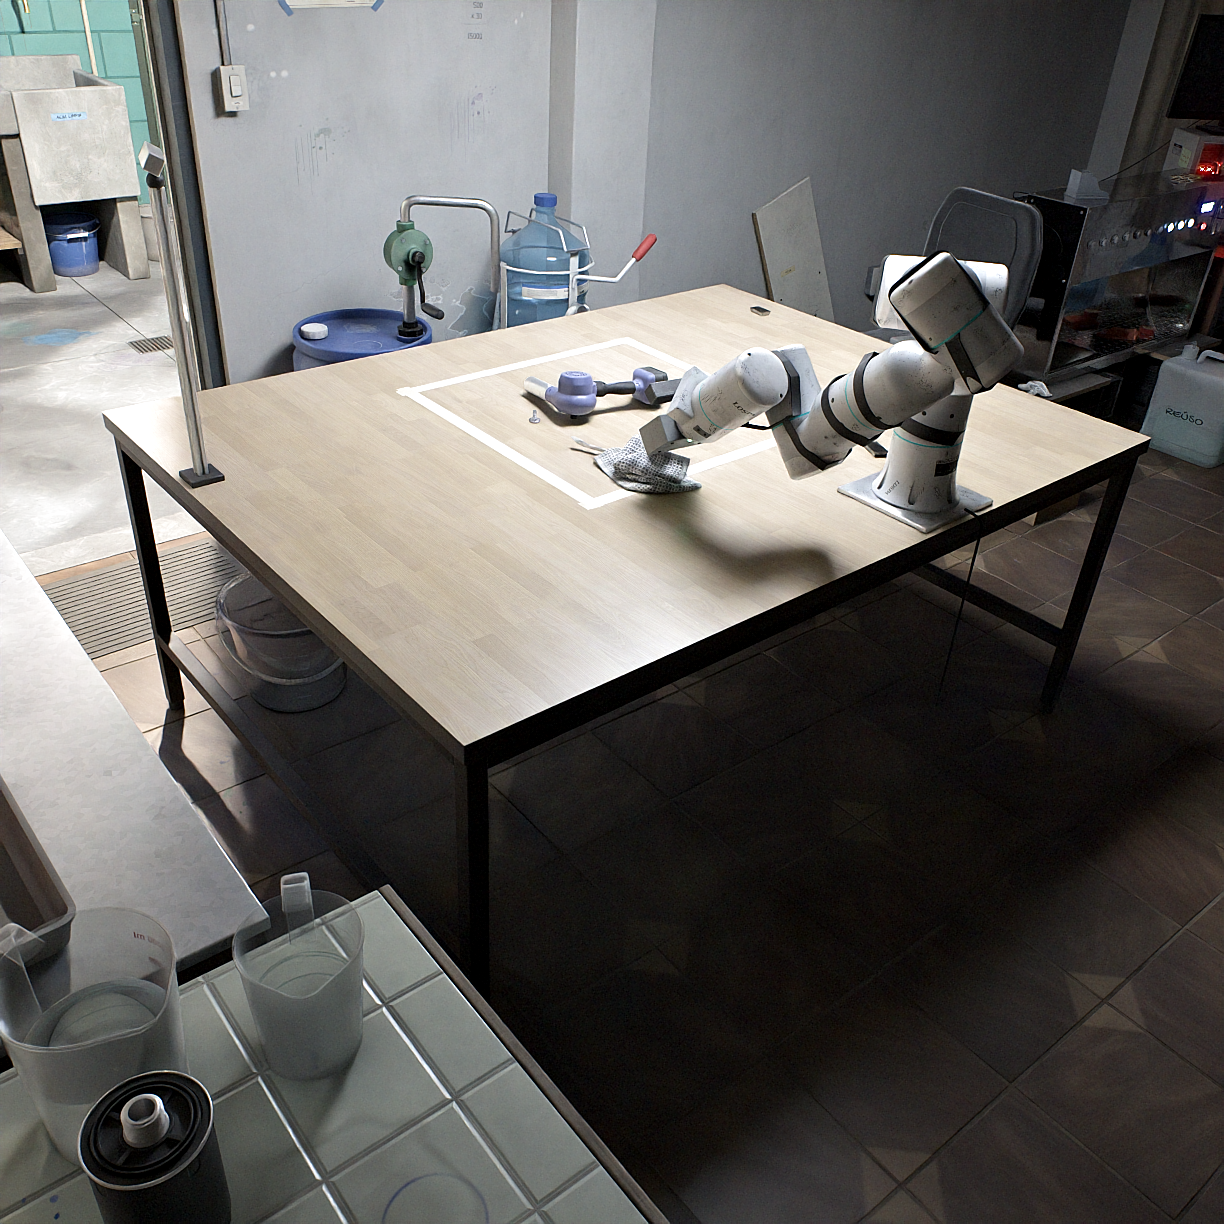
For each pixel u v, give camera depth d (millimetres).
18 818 1021
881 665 2917
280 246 3101
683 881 2238
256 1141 824
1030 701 2815
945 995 2032
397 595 1713
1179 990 2067
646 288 4009
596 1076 1857
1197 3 4743
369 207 3214
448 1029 913
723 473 2140
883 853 2332
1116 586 3331
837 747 2622
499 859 2264
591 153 3450
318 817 2029
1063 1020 1998
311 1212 782
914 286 1482
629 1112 1805
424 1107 853
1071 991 2053
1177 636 3110
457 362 2575
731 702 2750
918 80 4413
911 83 4396
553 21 3299
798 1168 1738
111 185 5091
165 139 2885
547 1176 812
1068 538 3577
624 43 3349
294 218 3091
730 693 2781
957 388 1552
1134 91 5160
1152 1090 1886
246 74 2847
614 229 3637
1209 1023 2008
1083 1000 2037
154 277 5425
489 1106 857
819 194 4350
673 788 2472
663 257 3994
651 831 2353
